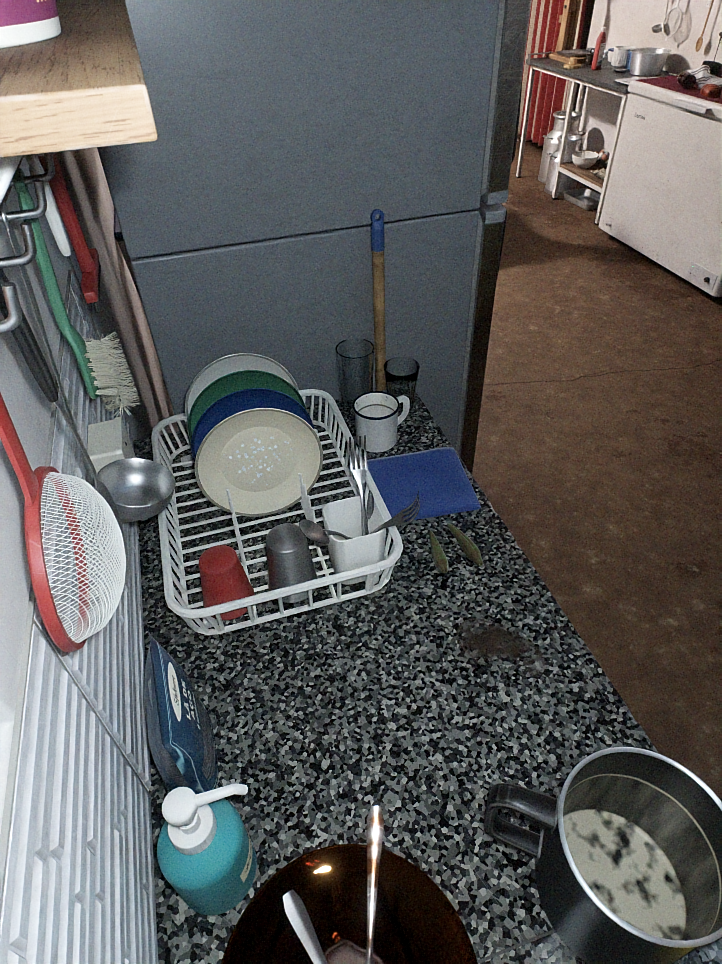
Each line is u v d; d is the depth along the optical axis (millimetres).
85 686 529
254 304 1101
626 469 2462
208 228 995
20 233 688
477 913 582
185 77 857
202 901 552
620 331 3275
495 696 744
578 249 4095
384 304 1154
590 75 4156
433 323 1240
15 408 535
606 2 4599
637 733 705
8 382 532
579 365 3040
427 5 887
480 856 618
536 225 4436
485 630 813
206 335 1112
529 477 2444
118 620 697
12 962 312
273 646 805
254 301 1098
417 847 625
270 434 895
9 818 349
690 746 1638
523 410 2777
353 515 859
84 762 480
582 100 4991
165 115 879
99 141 240
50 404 650
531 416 2742
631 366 3019
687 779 537
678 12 4018
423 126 992
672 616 1942
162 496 712
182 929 580
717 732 1664
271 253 1051
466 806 653
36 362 454
